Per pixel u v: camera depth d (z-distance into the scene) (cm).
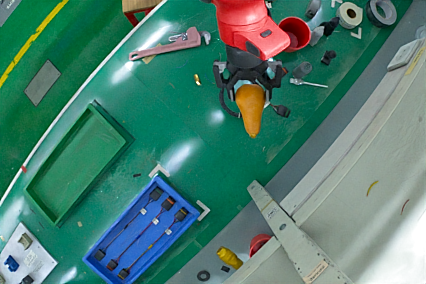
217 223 96.3
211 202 96.3
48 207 96.2
